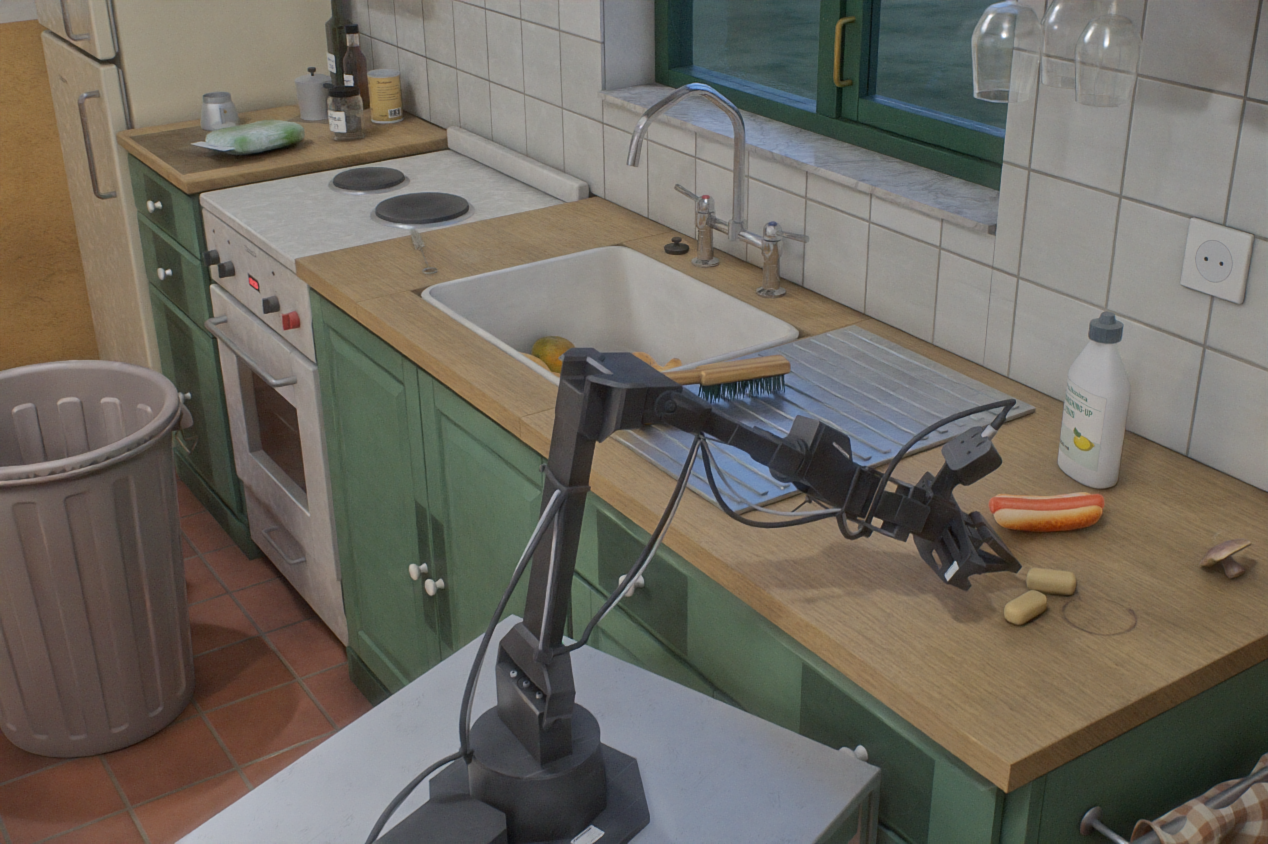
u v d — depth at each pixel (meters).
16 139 3.980
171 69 3.467
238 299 3.010
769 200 2.444
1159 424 1.881
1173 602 1.559
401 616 2.626
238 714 2.901
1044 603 1.531
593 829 1.376
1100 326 1.726
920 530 1.475
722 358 2.164
